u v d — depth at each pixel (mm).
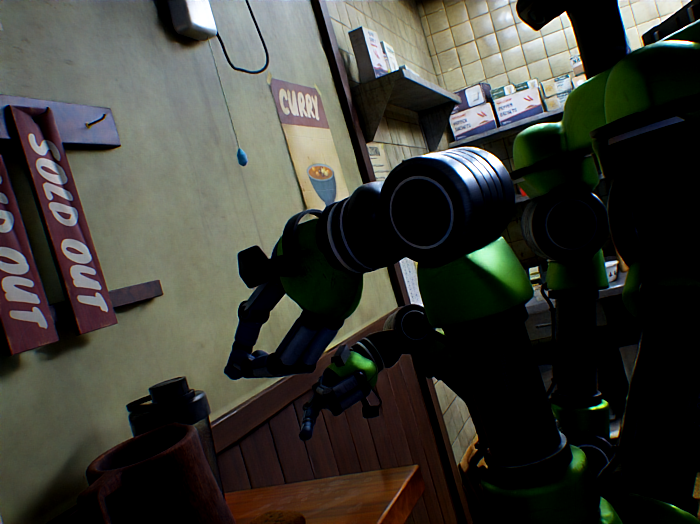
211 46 1411
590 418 1066
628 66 637
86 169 984
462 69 3383
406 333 1086
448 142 3287
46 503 785
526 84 3178
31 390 805
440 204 436
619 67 652
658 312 610
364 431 1606
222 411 1130
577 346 1080
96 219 976
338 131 1961
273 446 1240
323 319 533
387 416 1755
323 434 1421
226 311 1215
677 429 549
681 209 614
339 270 520
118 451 693
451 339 471
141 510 612
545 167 1054
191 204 1201
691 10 829
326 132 1867
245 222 1354
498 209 462
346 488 913
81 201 959
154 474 618
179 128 1227
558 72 3227
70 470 827
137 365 977
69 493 817
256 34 1624
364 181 2037
